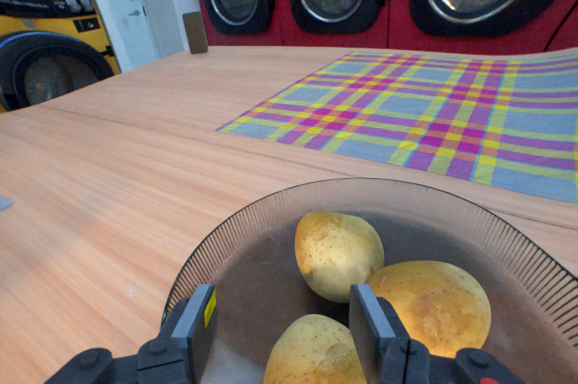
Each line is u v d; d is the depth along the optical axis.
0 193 0.529
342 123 0.590
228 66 1.061
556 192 0.369
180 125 0.676
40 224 0.439
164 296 0.313
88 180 0.527
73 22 1.962
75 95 1.033
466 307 0.196
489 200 0.373
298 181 0.451
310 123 0.607
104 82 1.124
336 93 0.724
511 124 0.520
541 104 0.570
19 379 0.261
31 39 1.784
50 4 1.858
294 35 2.614
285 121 0.629
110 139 0.662
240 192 0.445
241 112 0.698
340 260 0.242
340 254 0.244
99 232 0.408
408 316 0.195
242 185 0.459
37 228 0.431
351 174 0.451
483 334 0.195
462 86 0.685
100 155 0.602
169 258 0.355
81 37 2.008
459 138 0.498
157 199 0.455
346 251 0.245
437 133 0.519
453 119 0.555
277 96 0.755
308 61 0.994
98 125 0.746
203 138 0.609
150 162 0.552
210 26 3.034
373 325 0.106
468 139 0.493
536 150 0.448
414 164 0.451
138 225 0.410
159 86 0.960
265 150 0.540
